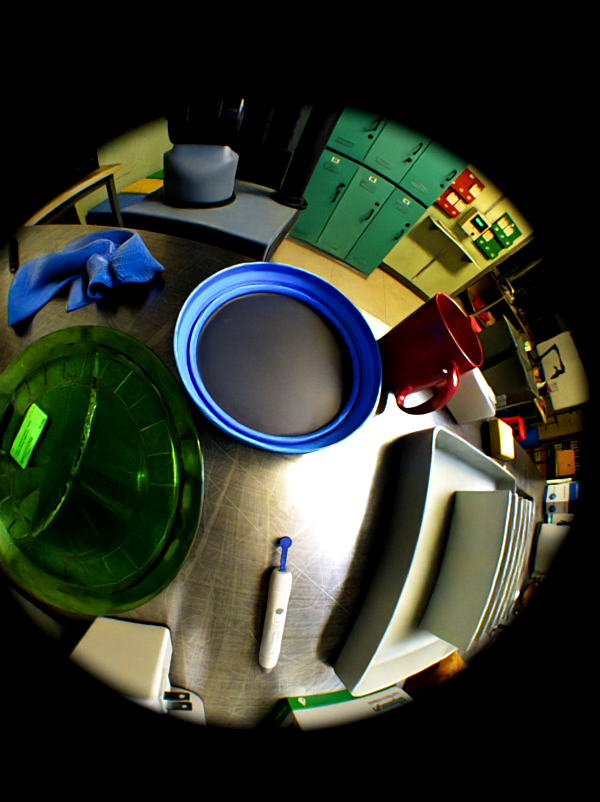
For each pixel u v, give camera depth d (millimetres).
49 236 146
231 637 119
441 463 217
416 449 181
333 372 198
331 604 148
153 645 82
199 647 109
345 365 206
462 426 256
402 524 160
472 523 172
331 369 198
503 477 241
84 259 131
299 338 195
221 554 139
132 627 93
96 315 151
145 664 62
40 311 132
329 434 174
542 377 3973
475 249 1137
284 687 109
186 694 51
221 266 200
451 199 849
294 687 110
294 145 251
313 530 162
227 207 279
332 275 1597
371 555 169
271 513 156
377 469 192
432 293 1866
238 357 174
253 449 165
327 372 196
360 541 170
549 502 393
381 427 204
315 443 162
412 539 142
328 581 153
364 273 1669
